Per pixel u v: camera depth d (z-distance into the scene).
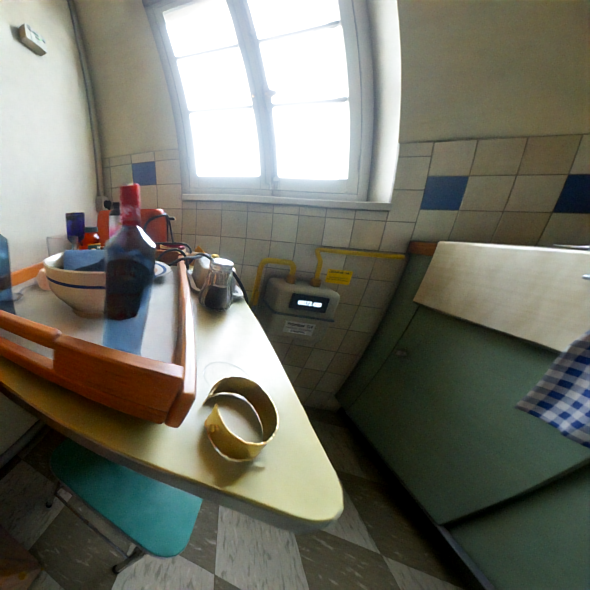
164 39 0.521
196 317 0.257
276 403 0.083
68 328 0.232
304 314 0.340
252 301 0.541
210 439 0.085
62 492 0.453
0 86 0.406
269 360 0.128
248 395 0.100
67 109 0.650
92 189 0.859
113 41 0.624
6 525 0.344
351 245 0.242
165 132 0.678
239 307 0.252
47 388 0.177
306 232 0.367
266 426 0.069
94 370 0.127
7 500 0.433
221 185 0.645
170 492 0.180
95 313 0.245
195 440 0.091
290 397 0.080
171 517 0.140
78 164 0.743
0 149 0.447
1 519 0.364
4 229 0.494
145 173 0.801
